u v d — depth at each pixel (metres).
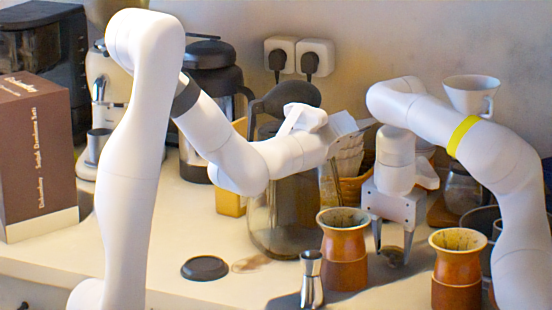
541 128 2.351
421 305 1.885
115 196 1.575
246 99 2.670
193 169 2.500
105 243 1.580
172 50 1.586
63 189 2.253
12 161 2.171
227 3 2.641
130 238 1.581
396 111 1.846
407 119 1.818
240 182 1.744
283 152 1.826
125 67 1.626
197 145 1.716
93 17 2.535
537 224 1.514
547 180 2.248
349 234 1.928
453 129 1.686
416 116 1.793
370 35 2.490
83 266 2.086
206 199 2.411
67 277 2.070
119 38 1.592
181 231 2.241
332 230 1.927
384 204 1.982
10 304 2.186
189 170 2.508
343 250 1.936
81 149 2.767
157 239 2.204
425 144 2.431
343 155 2.353
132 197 1.576
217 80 2.452
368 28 2.489
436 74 2.437
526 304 1.409
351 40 2.514
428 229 2.207
